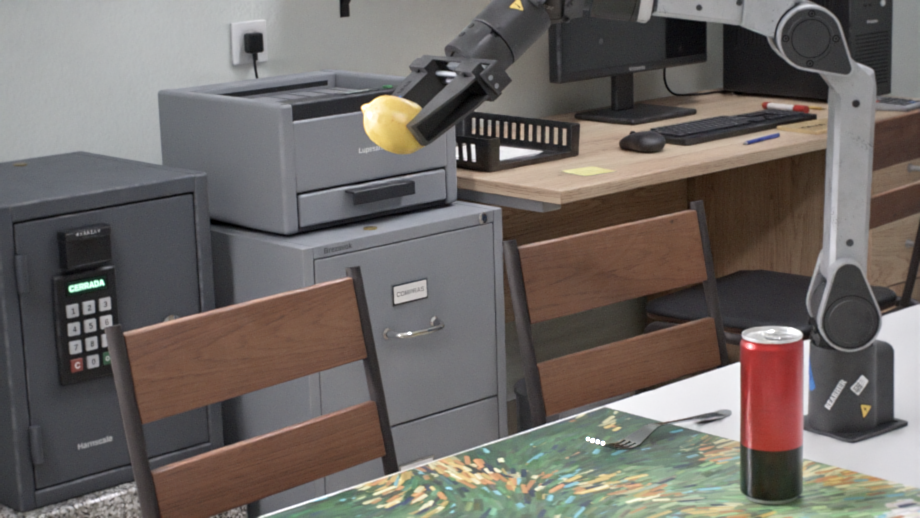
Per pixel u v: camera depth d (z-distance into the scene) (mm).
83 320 2982
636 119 4059
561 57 3989
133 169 3172
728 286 3687
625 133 3949
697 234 2504
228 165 3230
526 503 1707
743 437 1684
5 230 2873
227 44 3634
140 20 3490
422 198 3342
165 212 3075
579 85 4337
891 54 4347
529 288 2303
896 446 1843
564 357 2338
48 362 2961
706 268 2511
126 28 3471
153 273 3075
